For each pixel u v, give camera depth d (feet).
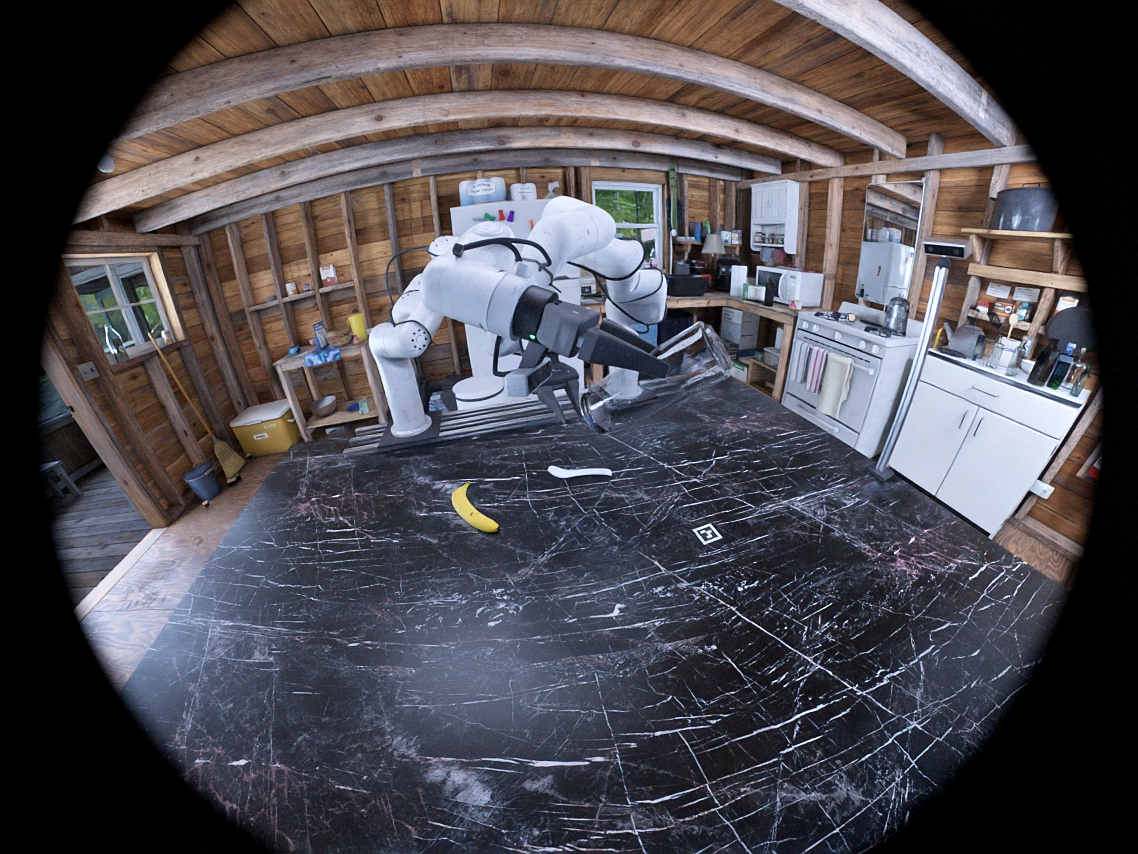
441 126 5.684
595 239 1.794
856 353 5.593
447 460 2.754
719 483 2.288
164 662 0.960
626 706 1.070
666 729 0.967
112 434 4.060
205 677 0.959
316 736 0.870
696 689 1.095
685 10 2.474
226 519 5.537
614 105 4.972
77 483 6.331
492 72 3.920
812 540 1.701
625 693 1.121
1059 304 2.869
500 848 0.627
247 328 8.434
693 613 1.429
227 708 0.871
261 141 3.686
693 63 3.324
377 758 0.844
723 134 5.582
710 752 0.861
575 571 1.728
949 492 4.331
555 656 1.295
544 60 3.047
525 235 6.972
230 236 6.799
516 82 4.271
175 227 5.927
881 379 5.169
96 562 3.859
